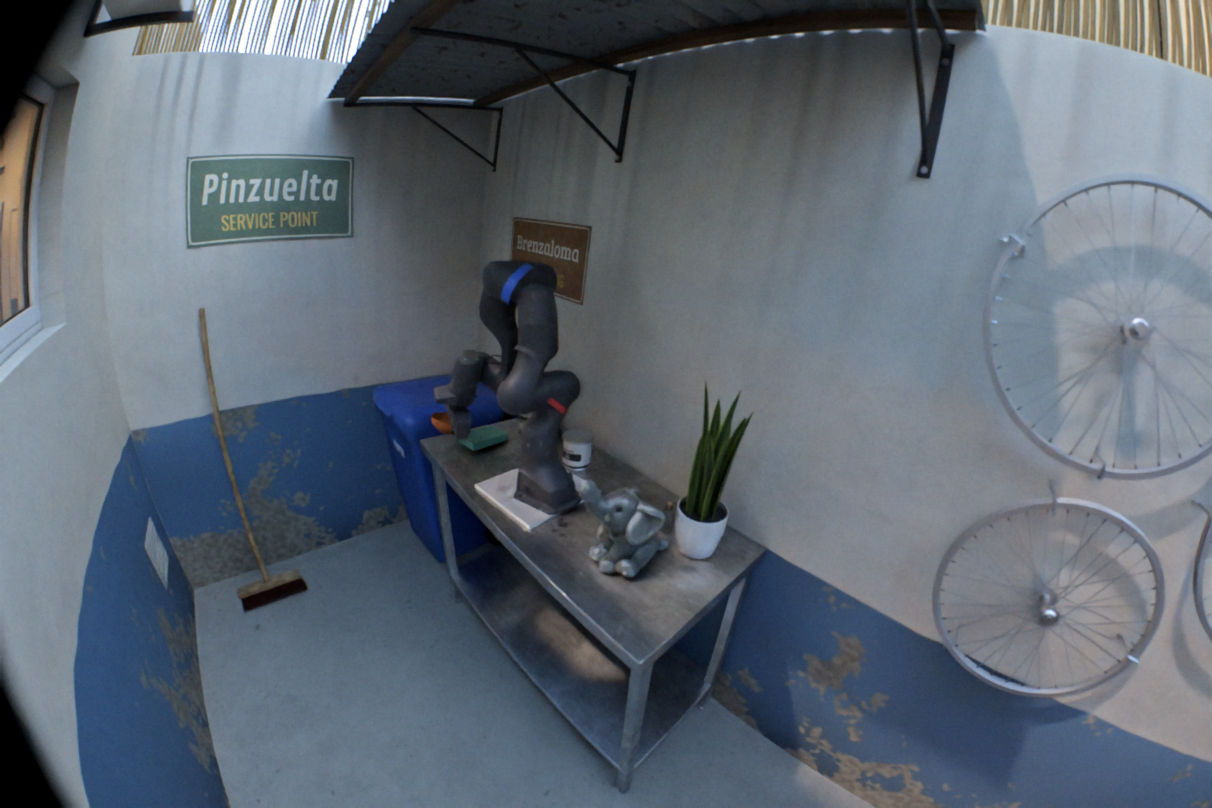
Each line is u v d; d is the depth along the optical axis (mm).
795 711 1276
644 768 1210
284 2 773
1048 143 613
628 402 1459
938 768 981
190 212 849
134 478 805
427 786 947
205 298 1009
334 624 1357
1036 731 796
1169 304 542
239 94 818
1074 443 700
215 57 663
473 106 1525
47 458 281
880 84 773
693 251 1167
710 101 1029
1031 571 784
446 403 1204
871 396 947
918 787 1030
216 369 1118
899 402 910
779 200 981
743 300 1102
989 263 740
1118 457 648
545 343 1055
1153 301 561
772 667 1298
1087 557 705
